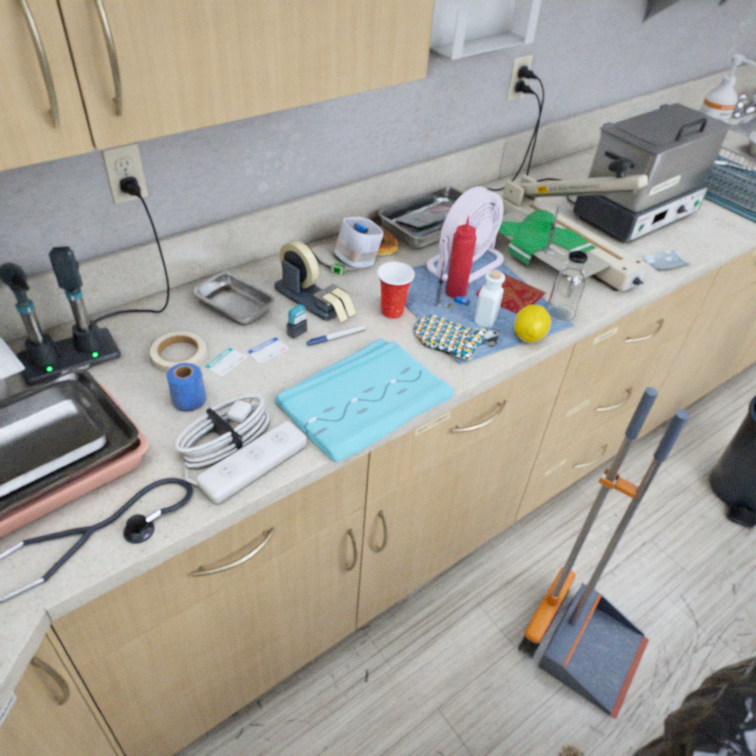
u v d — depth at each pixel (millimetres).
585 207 1835
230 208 1536
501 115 1902
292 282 1504
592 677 1860
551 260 1605
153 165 1365
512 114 1927
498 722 1764
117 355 1352
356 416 1254
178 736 1544
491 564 2103
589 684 1845
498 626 1956
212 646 1392
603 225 1810
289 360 1388
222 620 1354
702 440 2541
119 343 1397
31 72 847
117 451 1084
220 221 1532
